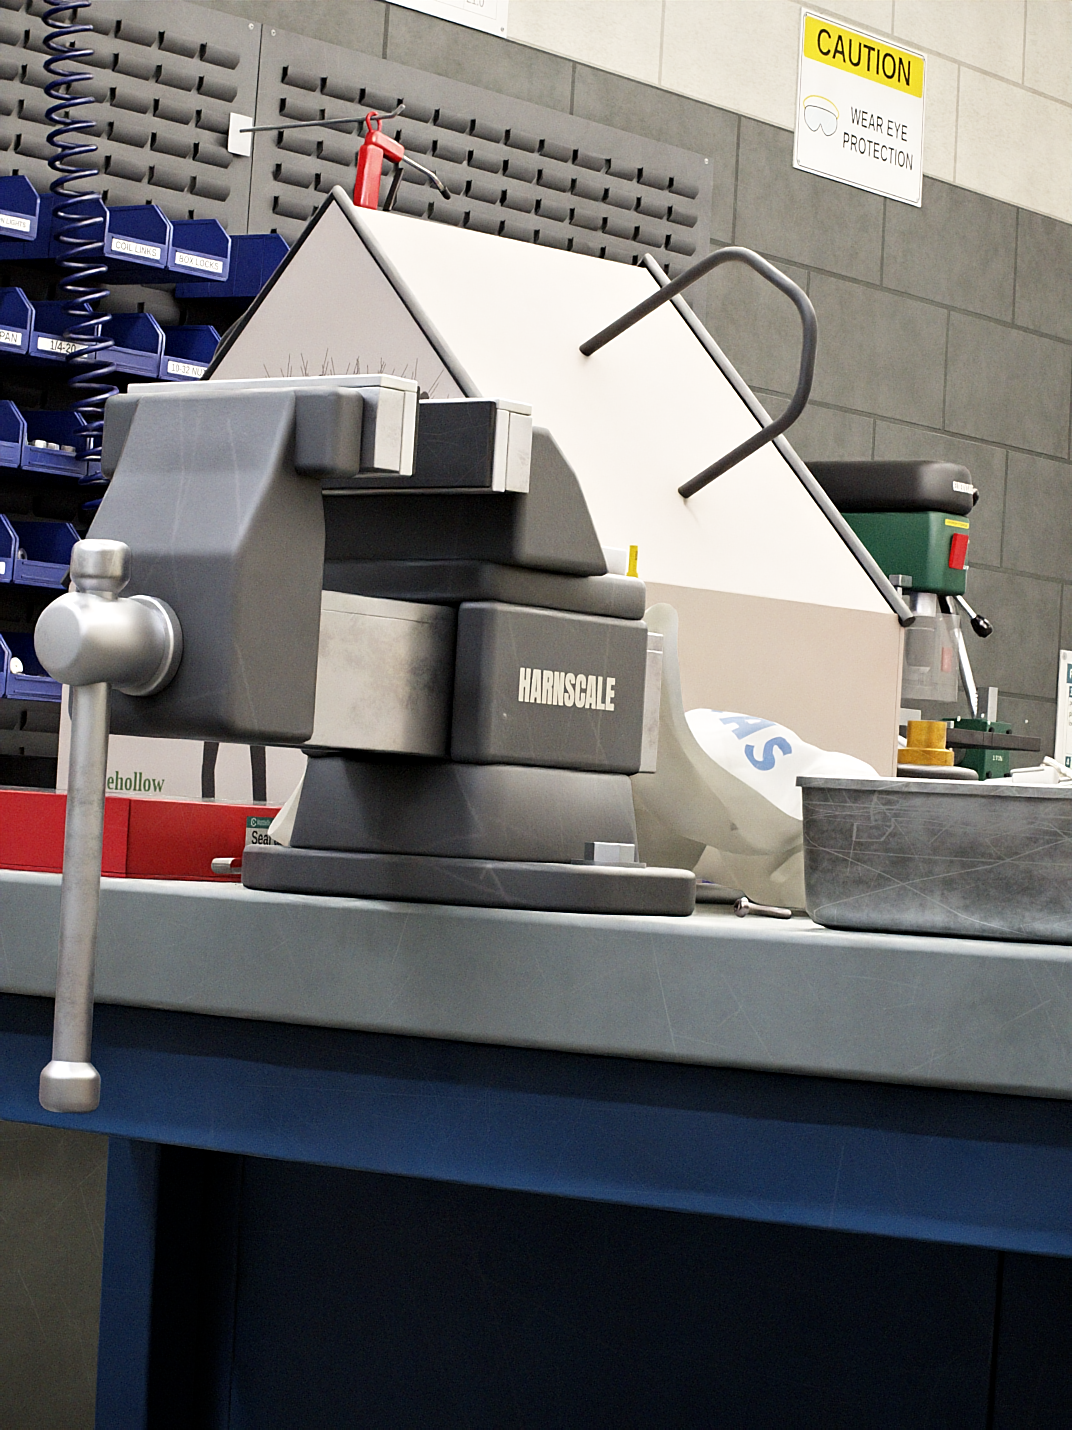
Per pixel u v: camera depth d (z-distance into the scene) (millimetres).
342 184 4879
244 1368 2087
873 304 5912
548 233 5223
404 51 5001
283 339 2038
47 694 4223
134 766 2100
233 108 4724
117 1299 2087
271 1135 1353
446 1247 2006
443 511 1298
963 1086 1149
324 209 2021
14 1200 3769
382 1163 1322
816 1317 1862
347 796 1318
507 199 5149
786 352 5725
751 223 5644
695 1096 1243
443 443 1271
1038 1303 1786
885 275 5938
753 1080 1229
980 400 6172
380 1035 1326
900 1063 1162
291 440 1210
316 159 4851
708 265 1996
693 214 5491
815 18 5762
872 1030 1169
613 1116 1263
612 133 5346
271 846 1341
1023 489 6286
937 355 6064
